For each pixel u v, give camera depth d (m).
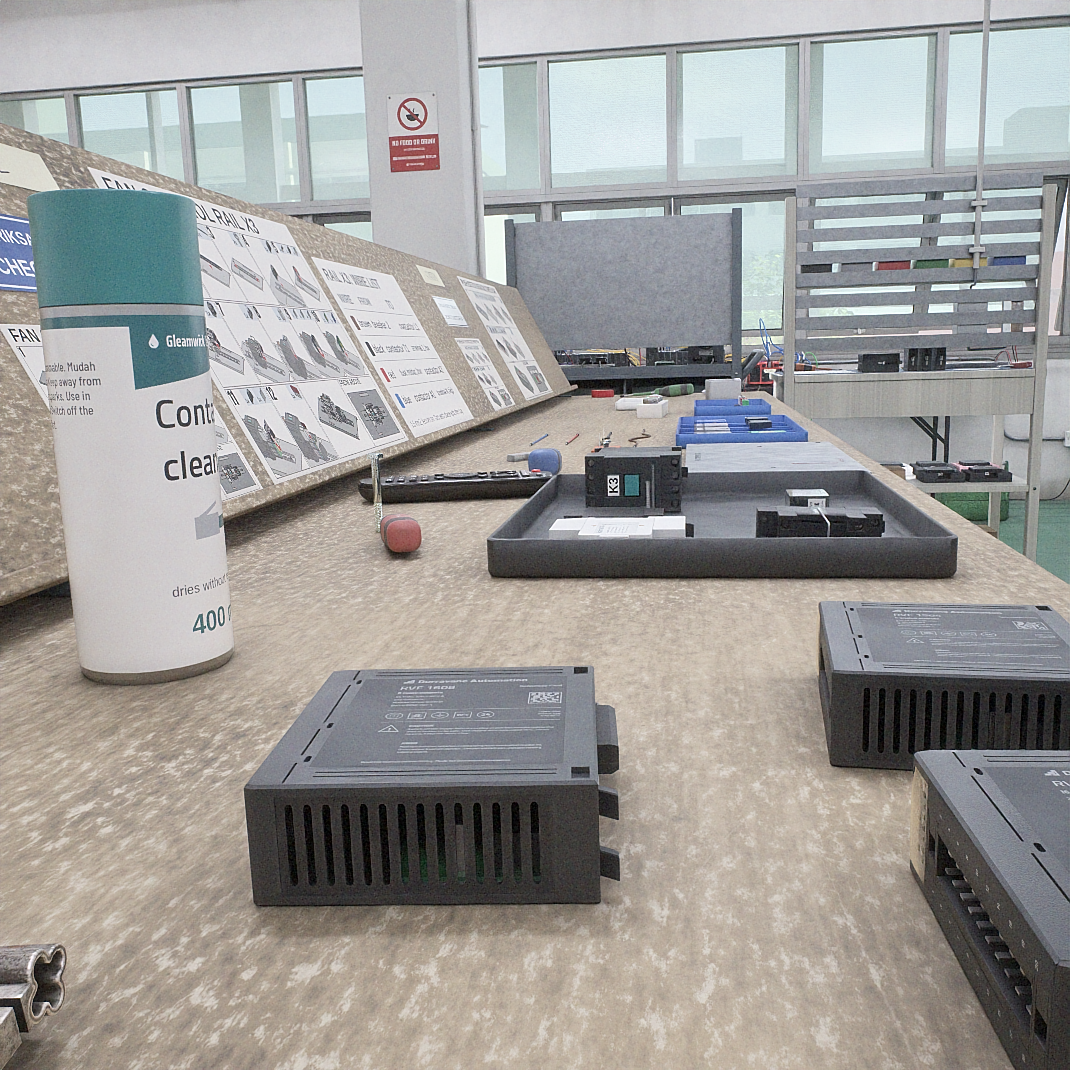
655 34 5.778
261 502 0.792
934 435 5.824
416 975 0.225
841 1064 0.194
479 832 0.278
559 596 0.567
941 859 0.239
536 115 7.265
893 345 3.581
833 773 0.324
